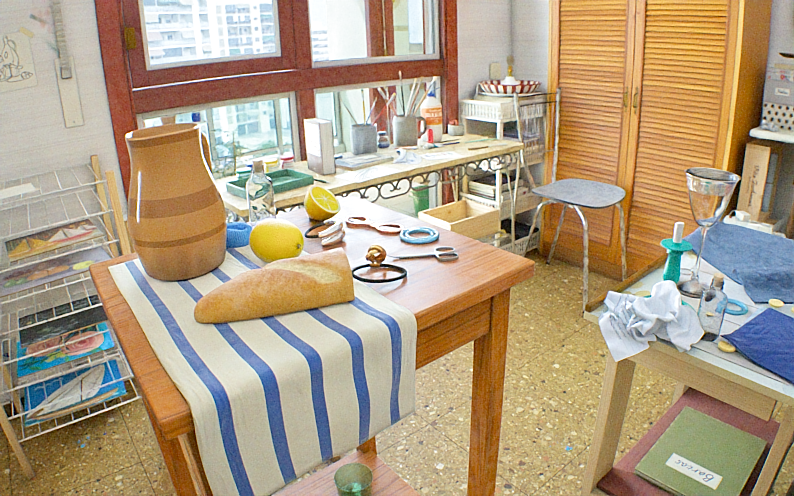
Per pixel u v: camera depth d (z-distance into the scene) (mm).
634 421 1502
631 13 1996
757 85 1908
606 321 773
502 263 617
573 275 2495
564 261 2644
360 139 2059
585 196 2182
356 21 4227
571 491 1274
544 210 2662
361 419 492
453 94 2466
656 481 960
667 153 2053
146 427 1568
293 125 2036
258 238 619
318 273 522
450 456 1434
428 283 577
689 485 929
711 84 1819
